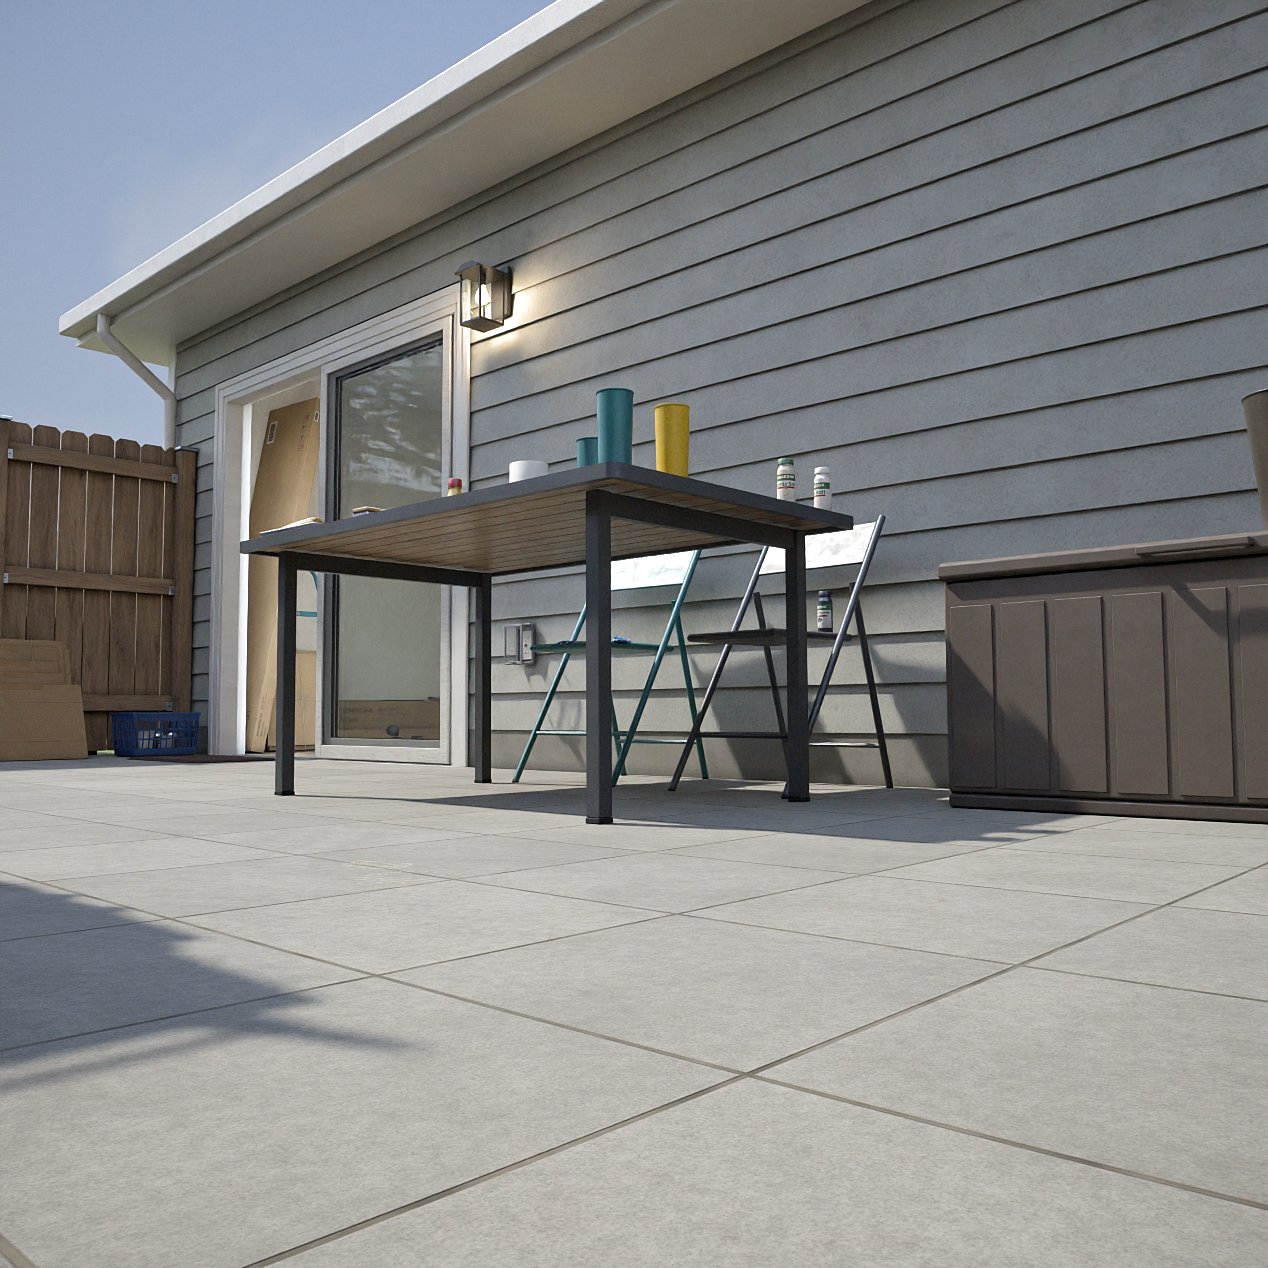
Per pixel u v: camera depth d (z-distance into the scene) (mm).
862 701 3479
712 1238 479
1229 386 2800
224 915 1261
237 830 2190
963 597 2618
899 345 3449
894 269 3467
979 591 2592
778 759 3681
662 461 2419
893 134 3488
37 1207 508
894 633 3419
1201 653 2255
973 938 1113
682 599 3731
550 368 4525
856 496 3531
